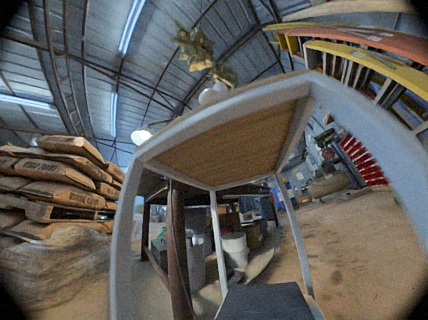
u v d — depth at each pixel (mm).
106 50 1015
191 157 227
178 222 355
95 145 3187
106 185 735
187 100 3426
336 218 712
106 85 1657
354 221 454
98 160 611
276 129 175
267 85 95
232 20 1305
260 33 1585
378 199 442
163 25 1114
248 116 144
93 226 422
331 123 1565
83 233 317
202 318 169
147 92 2508
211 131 164
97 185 625
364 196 735
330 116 1342
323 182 1805
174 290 193
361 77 290
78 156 412
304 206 2265
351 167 1263
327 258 304
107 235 581
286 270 377
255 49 1957
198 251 492
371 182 704
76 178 381
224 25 1402
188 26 1287
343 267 186
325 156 2022
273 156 283
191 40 876
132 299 198
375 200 471
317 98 76
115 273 57
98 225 479
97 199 585
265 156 275
